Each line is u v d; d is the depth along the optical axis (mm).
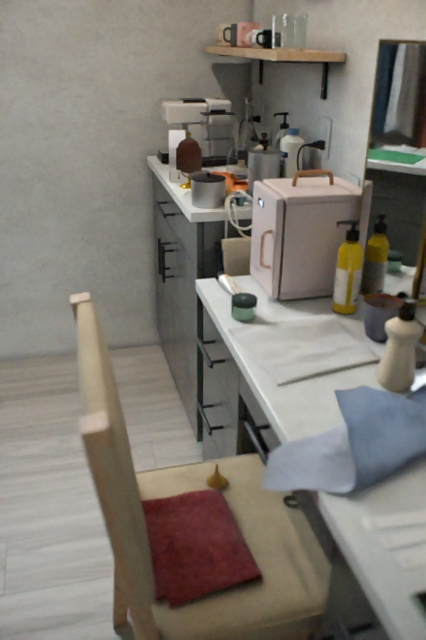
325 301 1437
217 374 1496
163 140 2390
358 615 784
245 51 1765
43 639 1411
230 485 1234
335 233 1378
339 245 1394
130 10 2148
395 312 1202
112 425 725
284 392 1068
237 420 1341
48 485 1914
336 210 1352
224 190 1678
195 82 2321
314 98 1789
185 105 2151
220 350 1437
